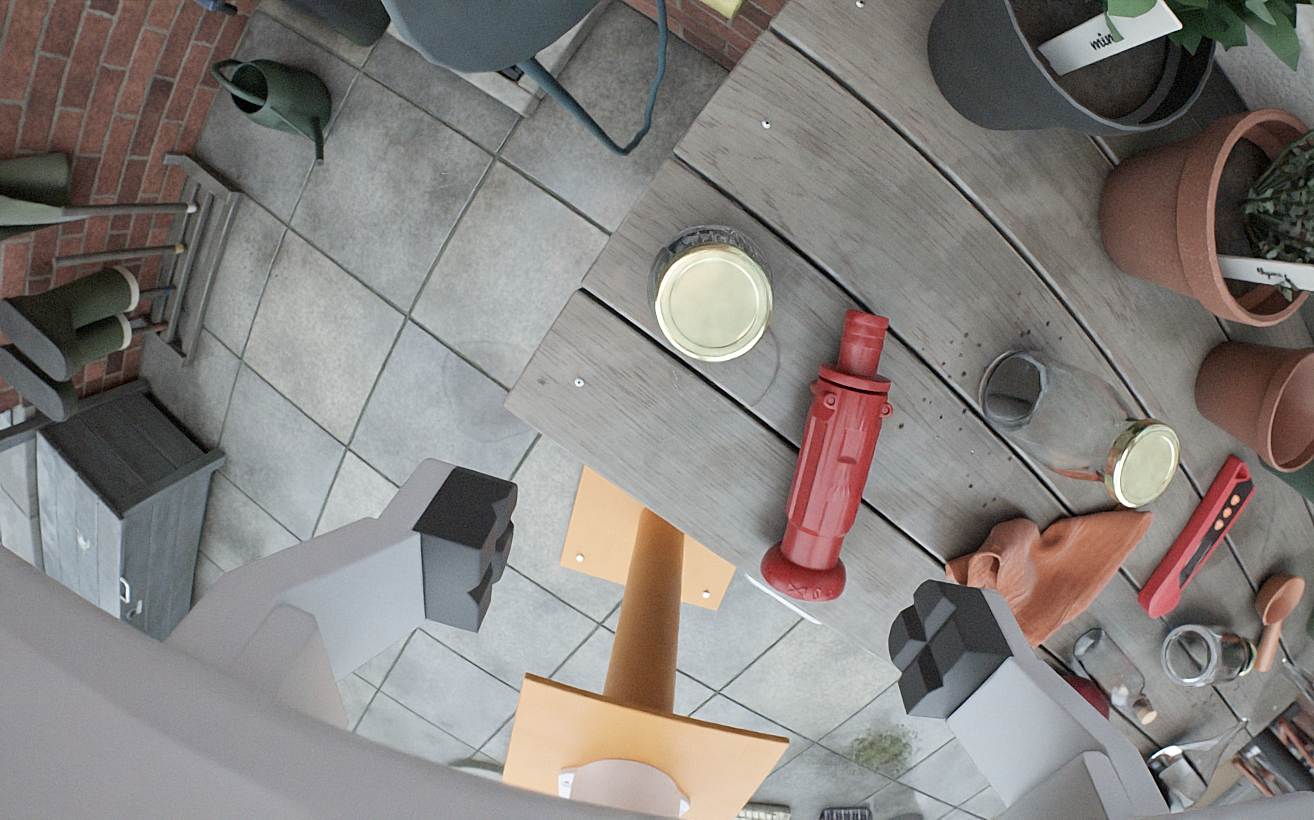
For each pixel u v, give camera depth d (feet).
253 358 4.329
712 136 0.972
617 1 3.161
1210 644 1.064
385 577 0.195
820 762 5.378
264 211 3.854
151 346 4.413
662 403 1.162
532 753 2.042
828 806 5.684
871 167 0.959
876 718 5.078
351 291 4.037
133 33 2.428
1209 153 0.572
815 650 4.797
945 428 1.120
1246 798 5.657
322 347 4.226
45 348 2.491
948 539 1.211
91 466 3.465
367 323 4.117
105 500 3.347
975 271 1.001
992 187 0.939
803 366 1.107
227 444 4.691
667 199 1.021
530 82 3.229
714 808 2.079
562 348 1.142
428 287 3.975
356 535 0.190
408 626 0.221
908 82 0.891
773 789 5.605
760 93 0.934
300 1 2.536
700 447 1.188
